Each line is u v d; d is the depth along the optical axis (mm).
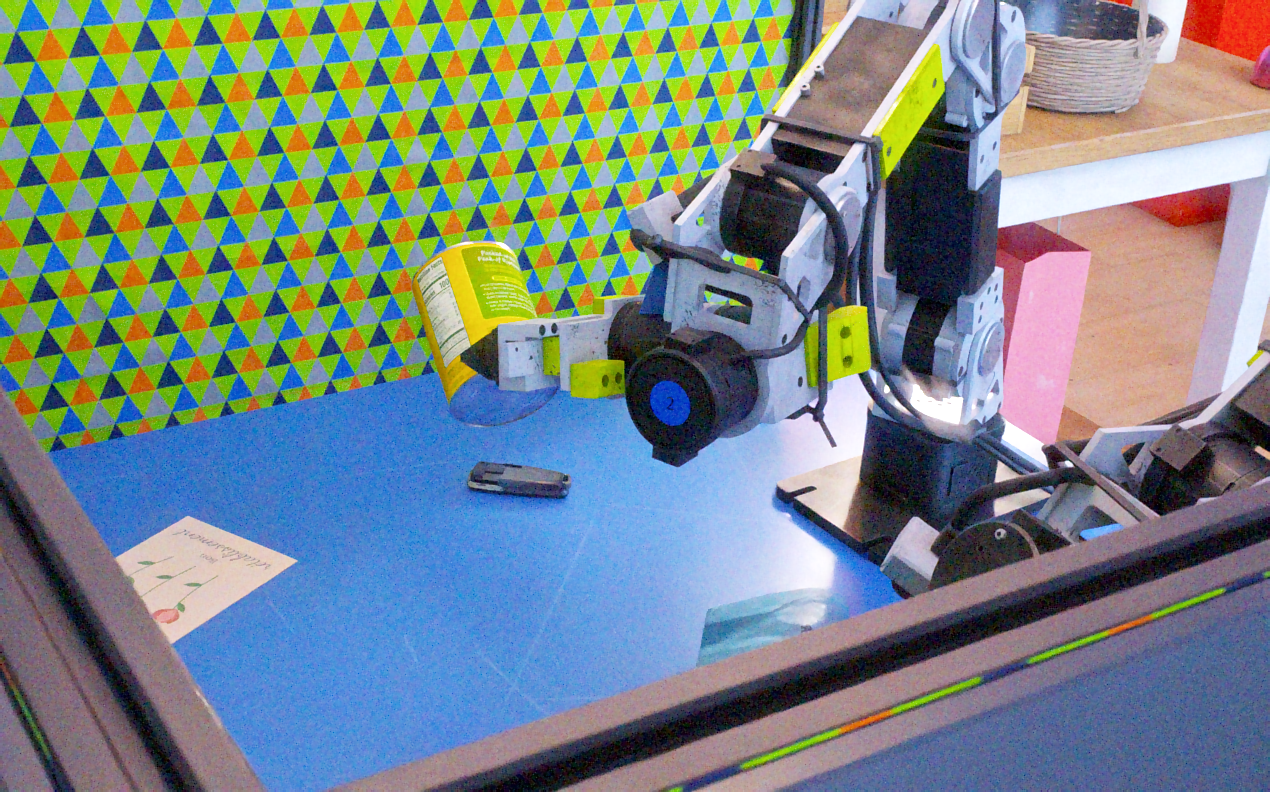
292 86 1361
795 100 1054
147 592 1211
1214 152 2202
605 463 1415
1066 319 2458
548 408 1496
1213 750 250
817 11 1583
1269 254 2337
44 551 240
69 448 1386
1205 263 3837
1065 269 2421
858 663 228
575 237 1566
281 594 1221
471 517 1328
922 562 856
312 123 1383
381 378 1517
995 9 1102
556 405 1502
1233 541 265
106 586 230
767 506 1369
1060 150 1989
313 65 1363
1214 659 240
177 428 1426
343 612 1205
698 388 962
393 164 1437
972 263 1230
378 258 1466
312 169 1400
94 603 227
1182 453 818
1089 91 2068
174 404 1420
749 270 967
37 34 1242
